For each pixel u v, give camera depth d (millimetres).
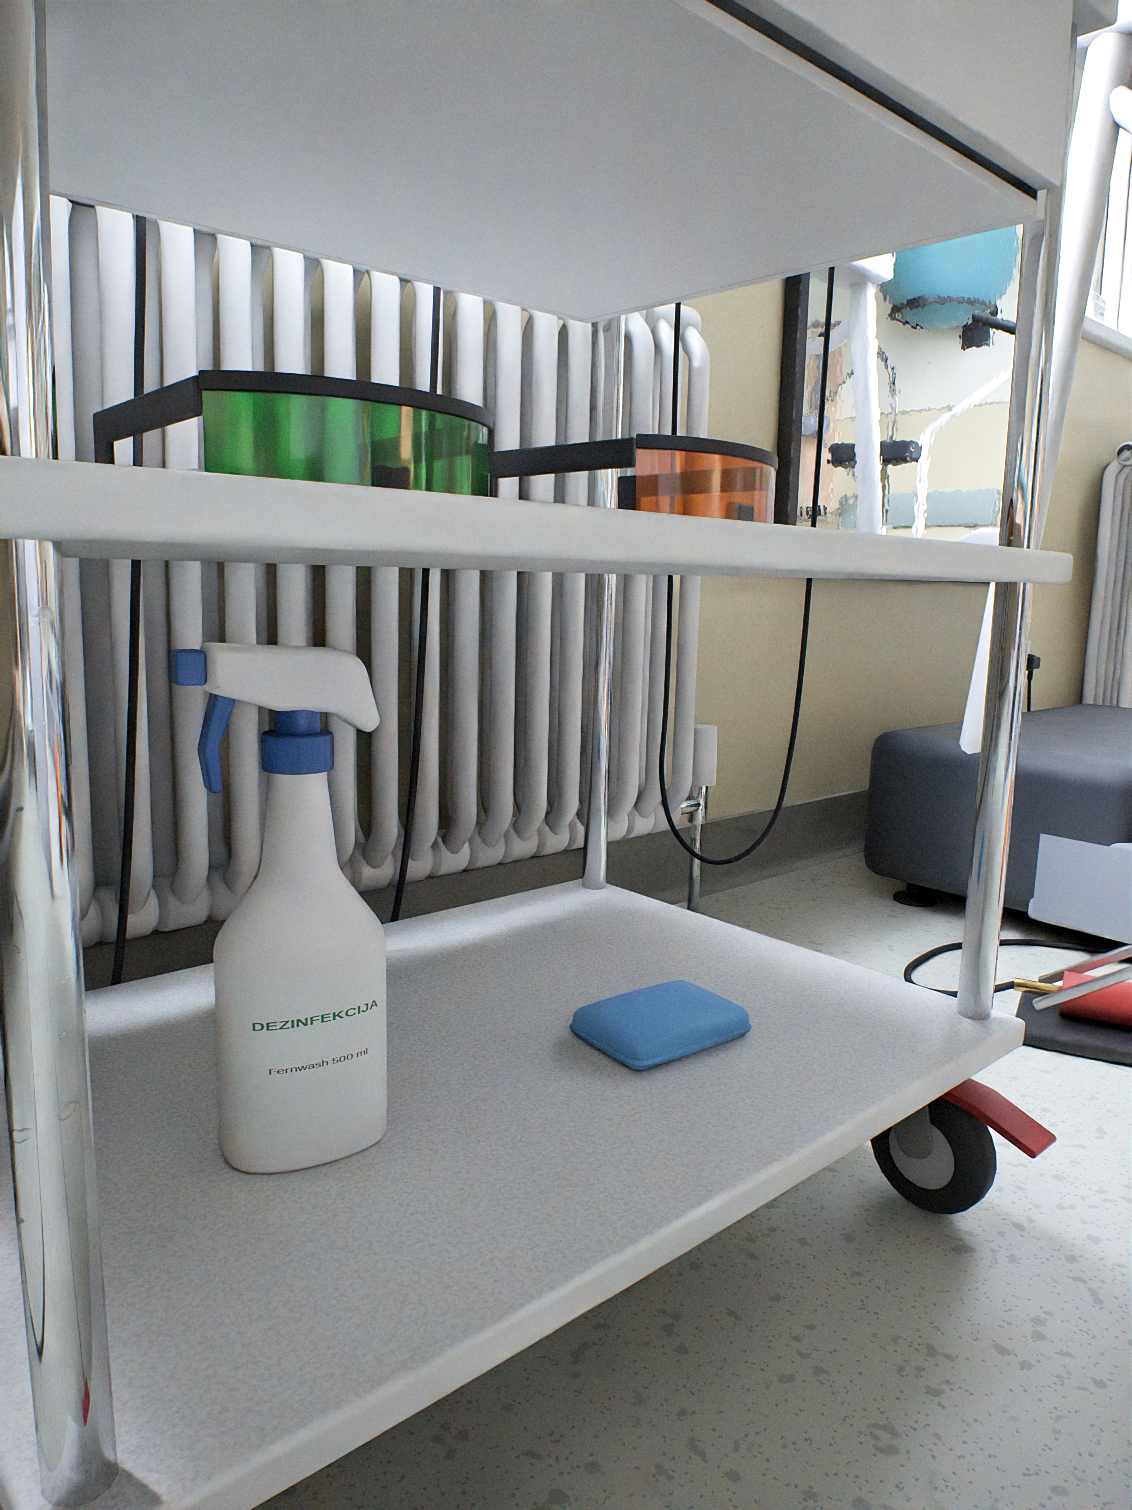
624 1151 540
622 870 1370
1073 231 1185
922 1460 514
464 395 960
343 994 511
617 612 1229
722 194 604
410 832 917
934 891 1515
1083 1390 561
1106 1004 995
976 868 706
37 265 267
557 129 522
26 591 276
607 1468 506
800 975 794
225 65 460
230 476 292
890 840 1432
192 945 984
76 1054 303
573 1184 509
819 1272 660
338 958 507
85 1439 318
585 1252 457
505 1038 671
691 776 1242
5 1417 354
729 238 682
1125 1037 981
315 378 419
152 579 860
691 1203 496
